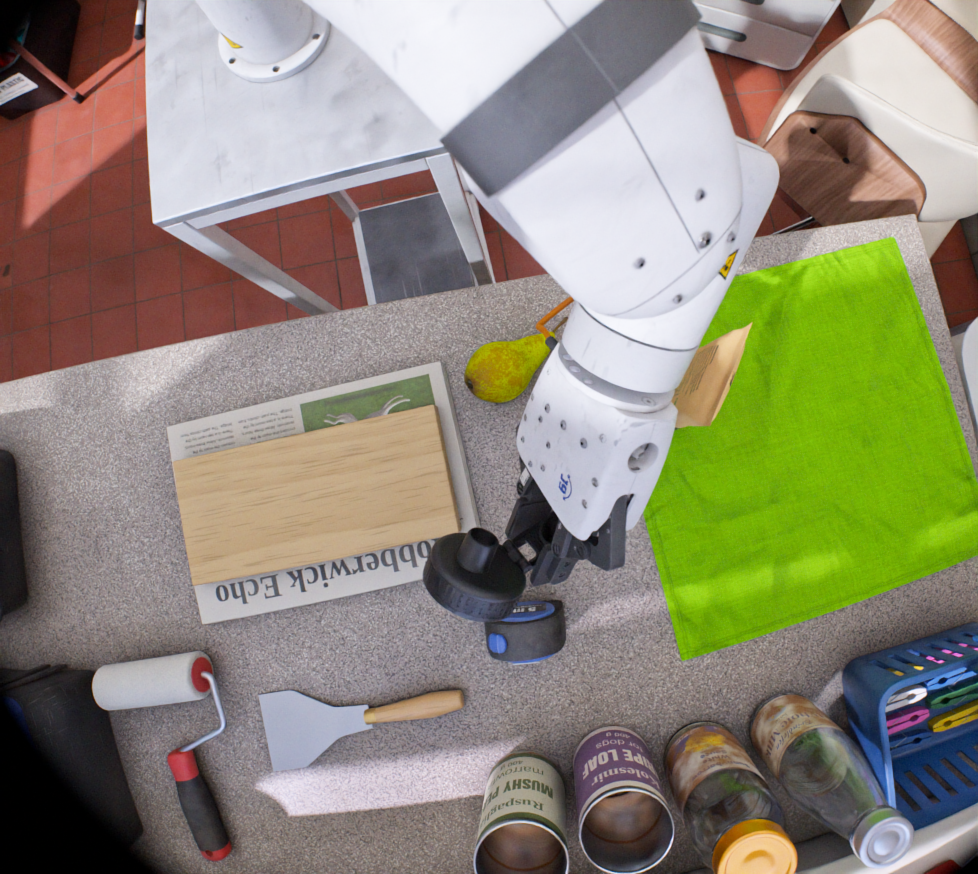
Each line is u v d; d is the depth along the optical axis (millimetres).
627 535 527
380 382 532
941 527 530
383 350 548
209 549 491
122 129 1550
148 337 1465
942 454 540
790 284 561
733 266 272
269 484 500
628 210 160
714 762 427
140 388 540
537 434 366
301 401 528
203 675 480
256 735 497
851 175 825
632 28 128
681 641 514
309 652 509
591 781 422
